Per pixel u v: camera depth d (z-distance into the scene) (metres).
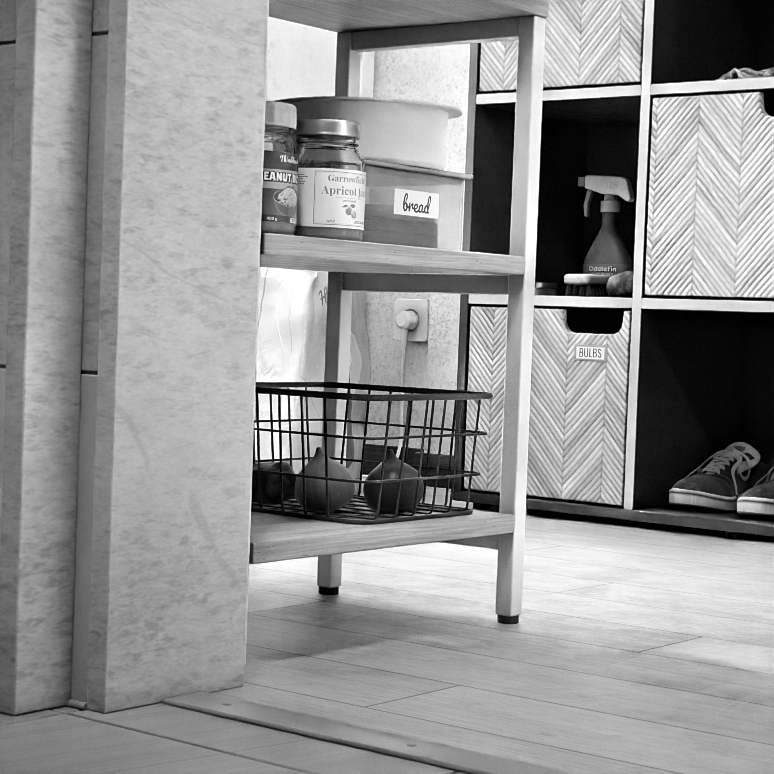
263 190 1.507
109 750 1.218
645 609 1.923
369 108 1.687
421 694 1.440
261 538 1.517
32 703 1.320
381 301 3.450
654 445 2.742
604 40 2.729
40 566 1.319
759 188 2.570
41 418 1.313
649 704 1.434
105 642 1.324
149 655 1.358
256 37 1.415
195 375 1.381
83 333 1.340
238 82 1.402
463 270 1.704
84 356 1.340
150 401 1.346
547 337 2.795
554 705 1.417
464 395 1.727
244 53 1.406
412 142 1.704
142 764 1.184
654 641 1.726
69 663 1.346
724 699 1.465
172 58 1.345
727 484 2.728
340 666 1.543
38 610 1.320
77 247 1.332
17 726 1.277
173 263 1.357
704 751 1.280
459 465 2.898
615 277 2.763
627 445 2.706
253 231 1.424
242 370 1.422
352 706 1.385
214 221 1.389
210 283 1.389
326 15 1.819
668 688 1.502
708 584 2.132
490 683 1.494
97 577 1.329
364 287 1.907
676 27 2.730
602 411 2.734
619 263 3.002
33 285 1.301
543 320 2.799
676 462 2.798
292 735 1.282
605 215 3.021
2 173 1.397
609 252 3.010
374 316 3.461
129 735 1.263
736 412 2.946
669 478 2.784
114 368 1.317
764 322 2.932
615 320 3.106
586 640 1.718
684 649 1.689
